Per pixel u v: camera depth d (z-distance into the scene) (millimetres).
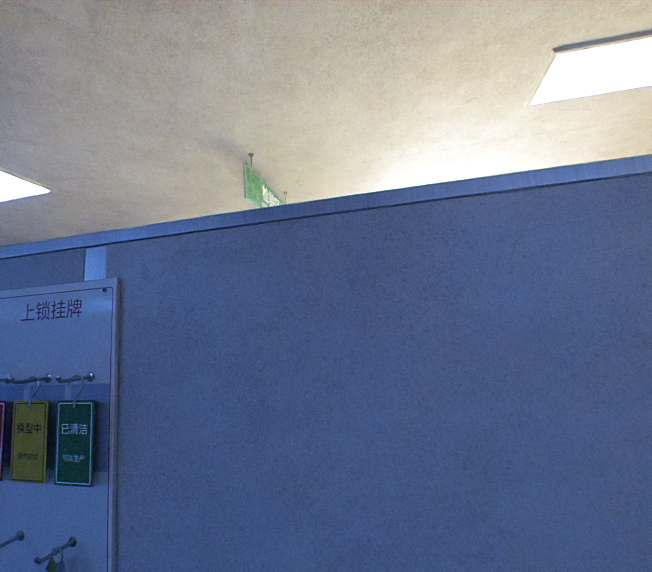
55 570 567
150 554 580
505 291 516
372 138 1541
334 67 1111
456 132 1530
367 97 1265
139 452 610
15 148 1431
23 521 629
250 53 1033
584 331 486
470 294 526
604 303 486
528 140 1631
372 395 537
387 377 536
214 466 577
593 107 1396
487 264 527
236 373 591
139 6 861
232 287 614
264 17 917
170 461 595
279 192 2062
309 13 914
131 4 854
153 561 578
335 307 569
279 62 1076
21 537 623
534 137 1606
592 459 463
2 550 631
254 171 1623
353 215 583
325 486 534
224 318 609
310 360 566
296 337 576
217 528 562
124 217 2304
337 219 589
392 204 571
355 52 1055
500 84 1234
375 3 897
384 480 517
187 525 573
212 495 571
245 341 595
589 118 1473
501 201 535
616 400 467
